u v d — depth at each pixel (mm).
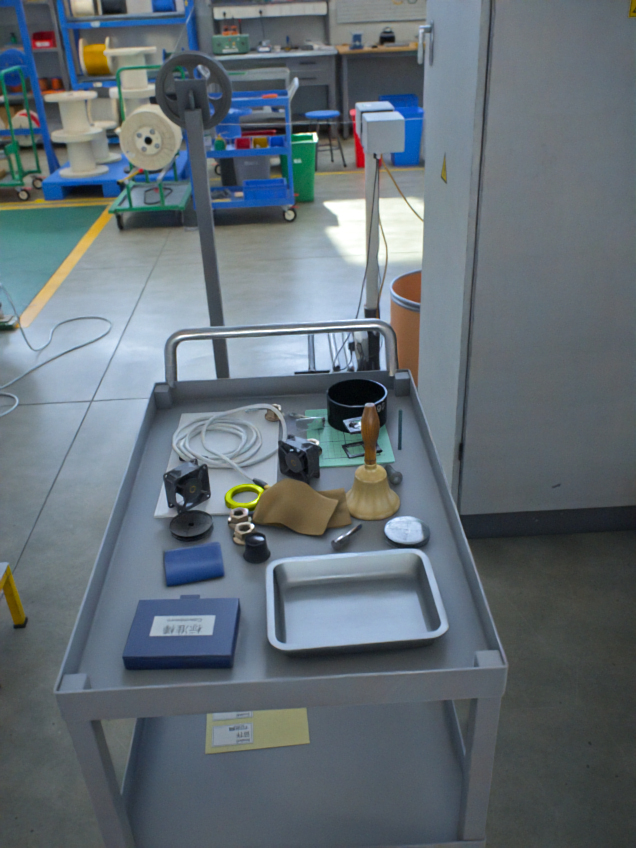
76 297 4094
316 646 805
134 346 3488
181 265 4500
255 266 4426
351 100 8431
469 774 847
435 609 852
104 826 870
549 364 1888
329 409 1247
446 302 2004
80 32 7998
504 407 1945
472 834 904
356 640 810
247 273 4323
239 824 981
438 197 2037
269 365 3252
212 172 6790
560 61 1539
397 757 1057
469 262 1753
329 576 935
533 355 1873
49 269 4523
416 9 7982
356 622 872
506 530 2170
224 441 1231
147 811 1002
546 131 1607
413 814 983
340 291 4004
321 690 763
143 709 768
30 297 4109
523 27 1506
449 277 1947
